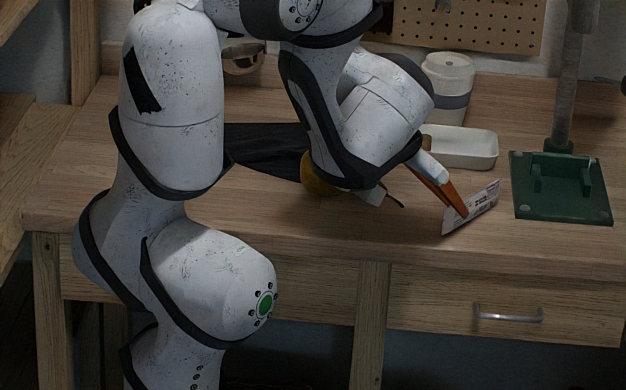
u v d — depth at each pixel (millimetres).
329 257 1981
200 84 1372
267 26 1358
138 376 1531
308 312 2036
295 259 1998
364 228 2002
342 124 1651
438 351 2699
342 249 1973
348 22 1537
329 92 1602
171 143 1387
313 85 1582
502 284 1991
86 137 2223
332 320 2039
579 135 2349
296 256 1995
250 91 2434
